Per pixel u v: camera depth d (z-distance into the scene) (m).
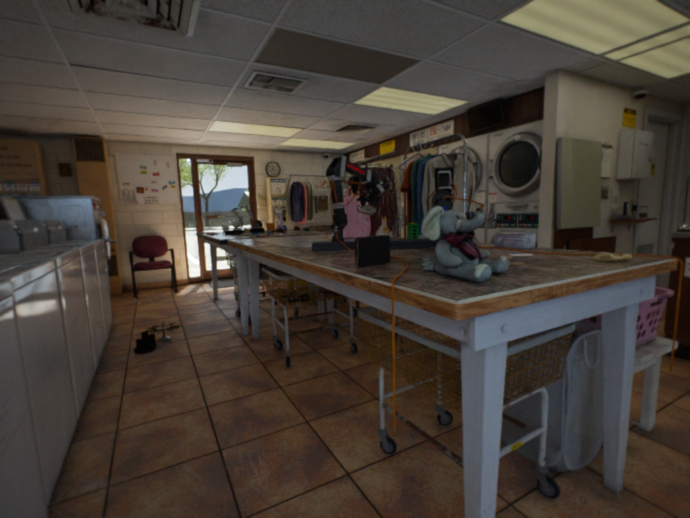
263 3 1.972
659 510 1.275
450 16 2.159
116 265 5.146
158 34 2.270
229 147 5.952
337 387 2.249
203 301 4.662
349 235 2.718
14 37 2.250
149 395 2.217
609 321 1.292
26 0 1.883
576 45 2.601
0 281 1.109
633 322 1.269
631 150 3.488
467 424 0.973
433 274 1.086
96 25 2.145
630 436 1.688
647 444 1.628
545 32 2.394
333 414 1.947
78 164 4.811
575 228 3.293
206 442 1.737
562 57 2.793
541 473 1.339
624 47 2.644
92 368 2.397
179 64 2.719
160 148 5.472
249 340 3.146
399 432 1.771
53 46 2.385
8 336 1.094
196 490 1.433
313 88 3.326
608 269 1.083
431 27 2.280
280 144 5.894
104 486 1.469
